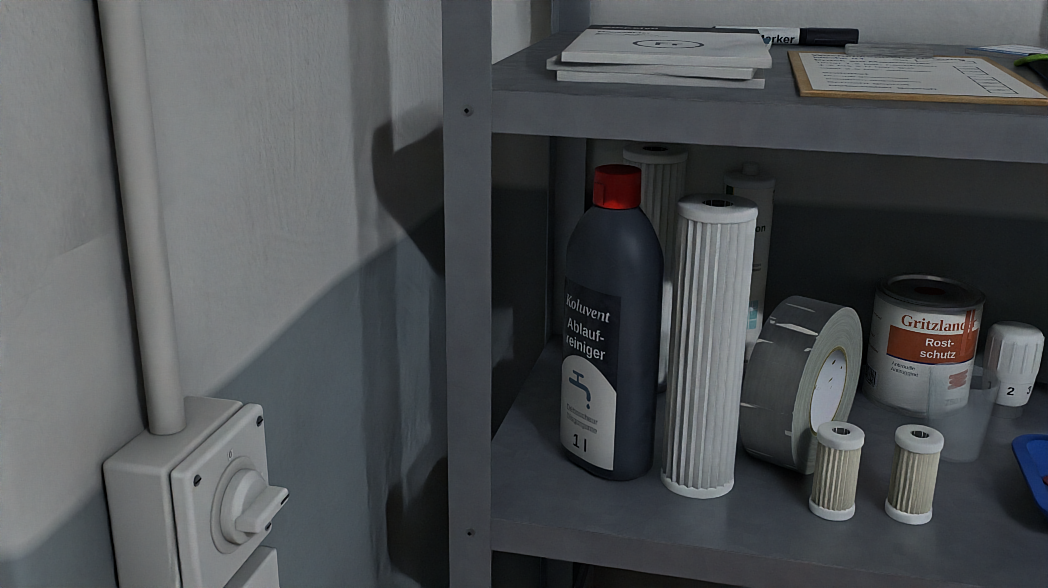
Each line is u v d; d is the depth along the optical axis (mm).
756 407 858
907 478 825
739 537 815
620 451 877
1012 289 1089
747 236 802
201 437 573
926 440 816
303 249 773
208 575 566
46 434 505
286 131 725
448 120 735
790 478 902
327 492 862
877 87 720
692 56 740
